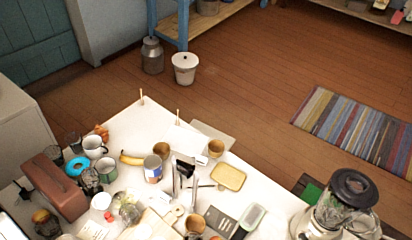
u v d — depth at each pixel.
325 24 3.813
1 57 2.407
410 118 2.735
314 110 2.723
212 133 1.879
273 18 3.851
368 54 3.401
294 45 3.451
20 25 2.409
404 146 2.497
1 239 0.902
